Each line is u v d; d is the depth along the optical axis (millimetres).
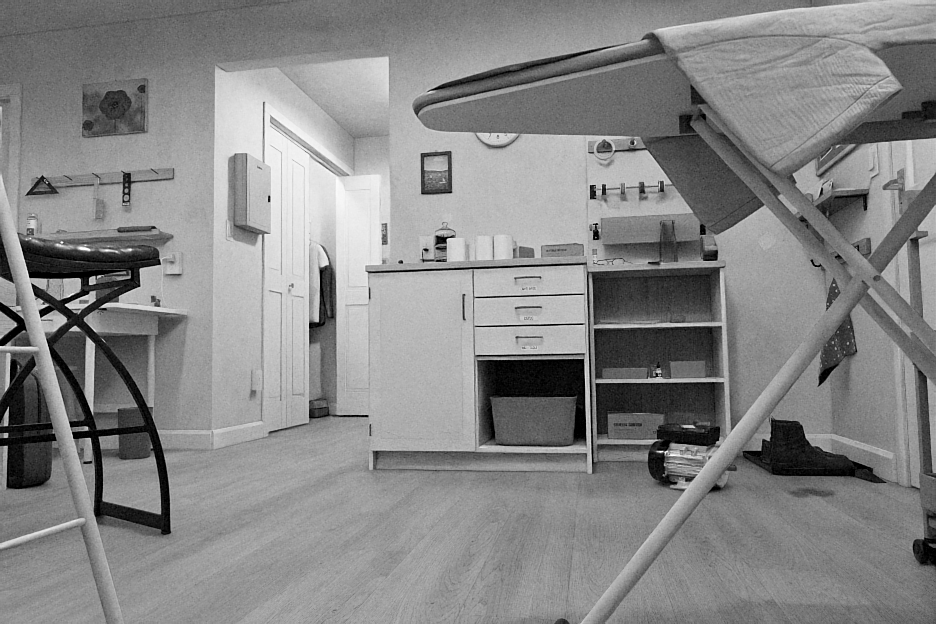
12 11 3726
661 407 3145
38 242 1650
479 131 1110
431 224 3439
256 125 4178
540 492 2313
